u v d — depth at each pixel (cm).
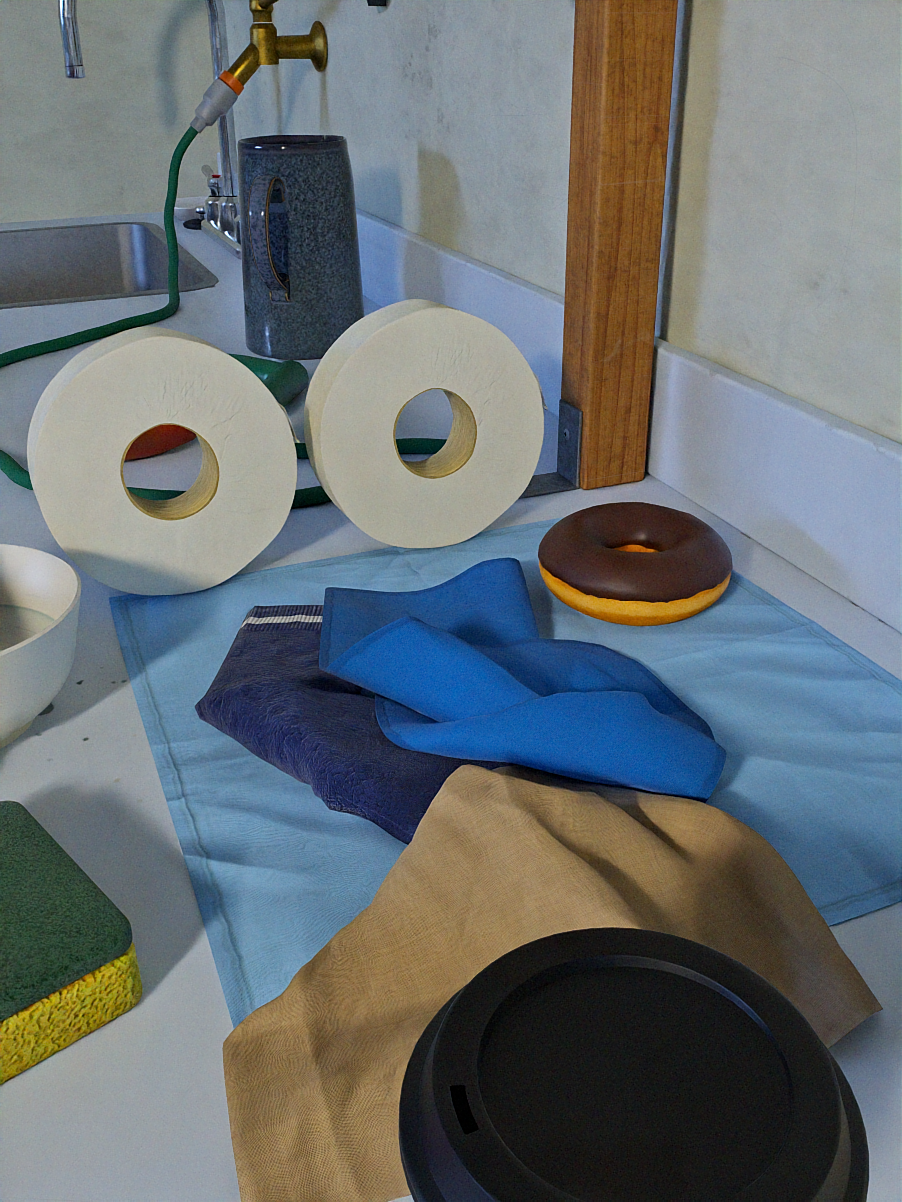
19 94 175.6
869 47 55.1
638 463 76.8
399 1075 33.0
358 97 125.1
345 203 102.4
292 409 92.7
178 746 49.6
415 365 62.9
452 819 38.9
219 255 154.3
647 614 57.3
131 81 180.9
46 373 103.0
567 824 39.1
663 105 66.5
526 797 38.7
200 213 174.4
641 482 77.6
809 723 50.8
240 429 60.5
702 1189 18.3
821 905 40.4
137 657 56.6
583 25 65.3
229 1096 32.9
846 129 57.6
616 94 65.1
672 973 22.5
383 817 43.6
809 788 46.5
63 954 34.3
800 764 48.0
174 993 37.1
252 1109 32.3
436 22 102.1
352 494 64.3
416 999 36.2
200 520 61.3
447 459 67.8
